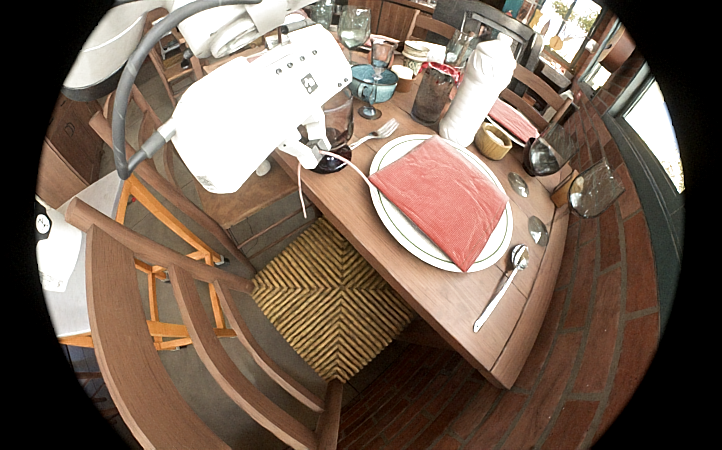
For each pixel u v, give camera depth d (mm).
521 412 181
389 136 408
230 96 113
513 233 338
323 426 209
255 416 157
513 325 254
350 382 769
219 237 584
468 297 271
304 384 737
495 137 431
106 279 97
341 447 408
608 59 375
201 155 101
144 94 1657
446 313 257
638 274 138
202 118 96
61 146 460
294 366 771
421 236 287
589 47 1123
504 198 336
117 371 60
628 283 153
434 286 274
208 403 589
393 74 446
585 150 579
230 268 934
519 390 224
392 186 306
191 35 83
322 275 551
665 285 76
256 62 116
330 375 428
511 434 157
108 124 167
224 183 119
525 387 218
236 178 126
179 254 247
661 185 150
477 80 291
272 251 1013
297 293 514
